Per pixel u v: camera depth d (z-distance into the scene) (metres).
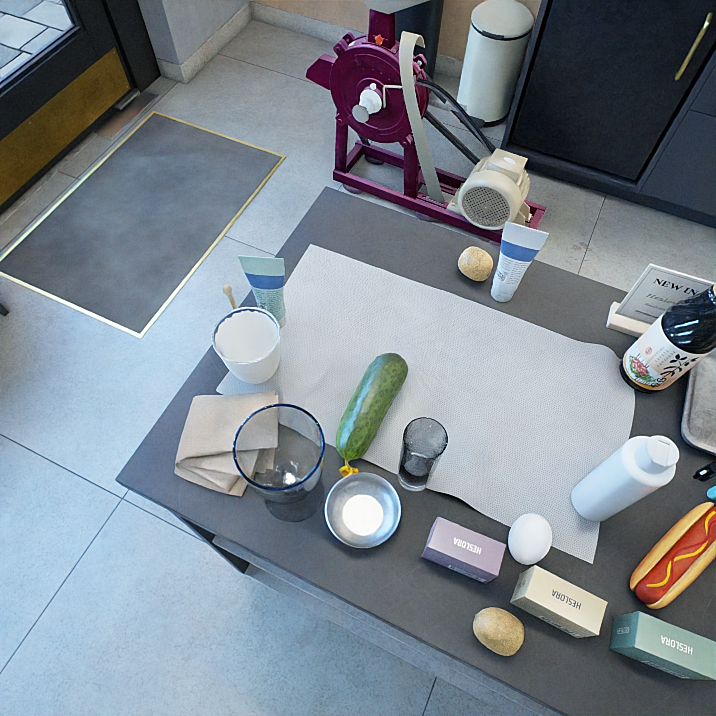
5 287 1.775
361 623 1.207
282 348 0.738
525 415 0.692
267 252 1.859
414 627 0.572
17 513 1.417
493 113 2.139
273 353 0.637
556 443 0.674
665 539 0.594
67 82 1.956
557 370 0.726
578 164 1.934
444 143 2.143
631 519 0.630
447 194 2.005
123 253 1.845
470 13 2.120
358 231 0.845
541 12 1.574
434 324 0.753
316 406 0.693
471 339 0.748
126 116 2.197
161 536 1.392
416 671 1.250
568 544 0.615
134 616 1.300
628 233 1.920
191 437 0.647
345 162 1.919
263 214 1.946
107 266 1.817
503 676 0.551
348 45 1.579
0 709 1.205
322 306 0.773
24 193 1.980
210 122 2.190
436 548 0.556
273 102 2.257
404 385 0.700
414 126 1.628
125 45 2.107
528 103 1.809
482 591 0.590
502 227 1.779
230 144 2.121
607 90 1.667
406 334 0.749
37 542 1.381
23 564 1.355
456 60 2.284
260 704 1.215
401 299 0.780
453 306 0.774
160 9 2.067
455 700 1.222
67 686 1.228
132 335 1.689
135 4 2.076
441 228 0.850
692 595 0.591
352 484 0.635
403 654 1.178
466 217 1.818
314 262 0.812
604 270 1.836
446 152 2.117
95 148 2.107
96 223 1.911
